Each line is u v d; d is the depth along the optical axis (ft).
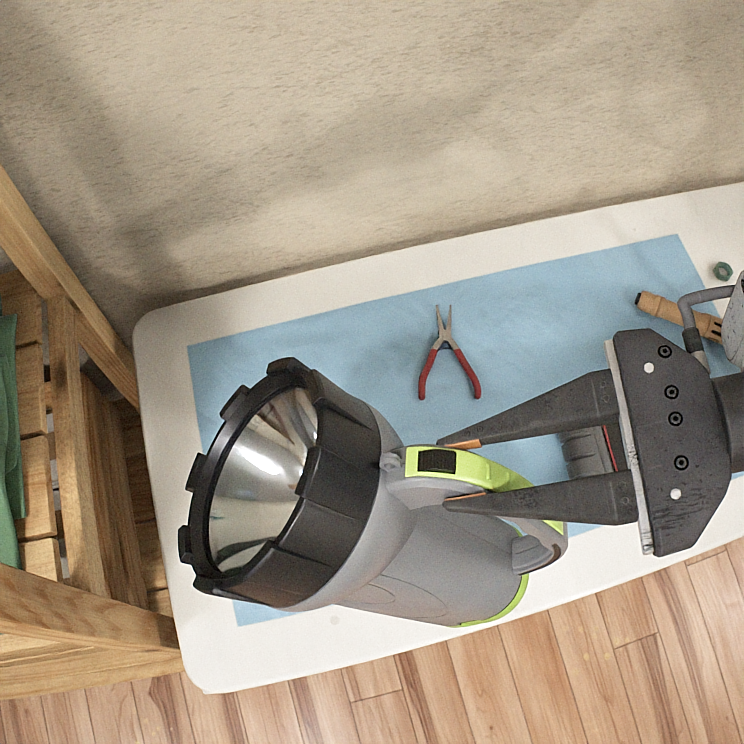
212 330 2.912
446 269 3.010
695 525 1.064
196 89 2.056
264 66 2.049
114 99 1.987
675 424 1.128
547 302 2.931
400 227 3.055
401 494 1.270
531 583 2.454
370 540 1.242
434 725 4.379
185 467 2.666
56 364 2.337
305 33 1.972
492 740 4.320
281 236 2.889
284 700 4.469
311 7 1.887
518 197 3.063
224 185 2.507
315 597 1.259
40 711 4.400
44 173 2.166
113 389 3.689
